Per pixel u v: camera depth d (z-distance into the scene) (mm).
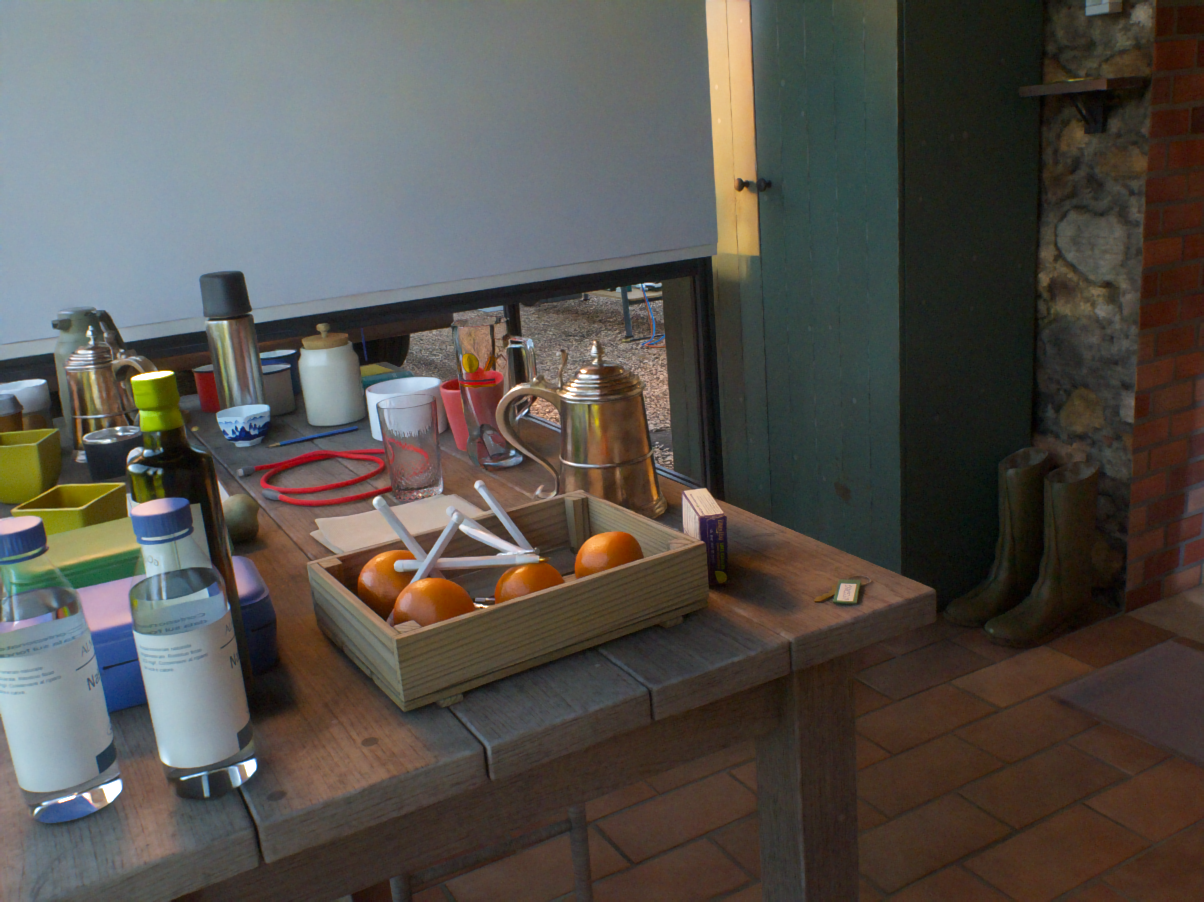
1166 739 2101
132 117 2153
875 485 2651
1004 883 1766
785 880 1165
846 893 1171
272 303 2349
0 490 1547
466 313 8188
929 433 2585
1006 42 2455
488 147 2506
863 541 2732
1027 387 2713
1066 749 2112
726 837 1936
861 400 2633
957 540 2703
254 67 2239
